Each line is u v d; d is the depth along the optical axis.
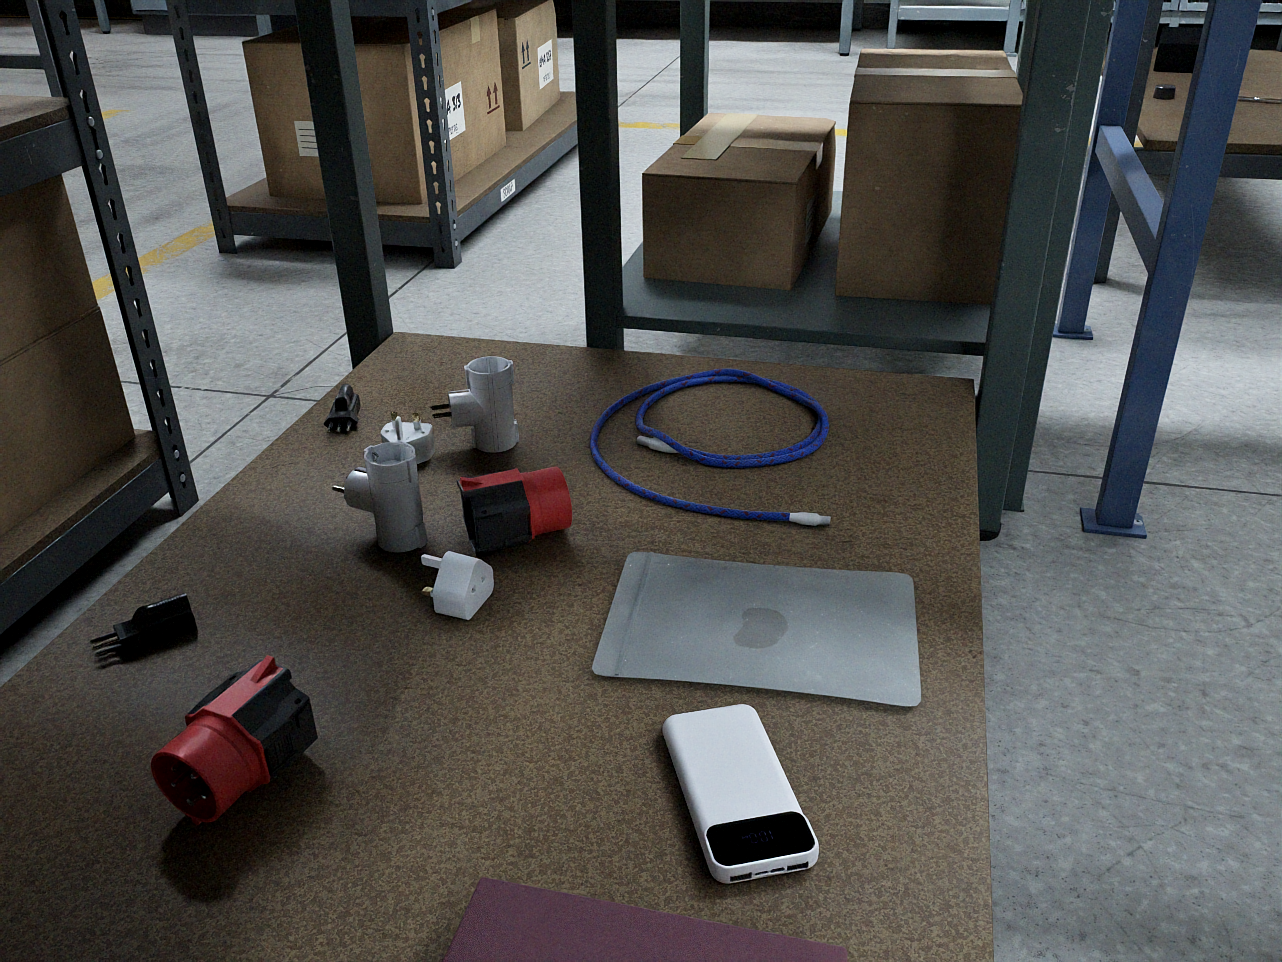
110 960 0.627
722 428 1.173
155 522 1.390
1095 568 1.265
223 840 0.701
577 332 1.895
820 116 3.289
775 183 1.377
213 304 2.044
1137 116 1.897
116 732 0.788
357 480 0.972
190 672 0.844
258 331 1.927
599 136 1.267
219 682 0.833
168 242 2.366
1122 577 1.249
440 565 0.890
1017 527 1.342
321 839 0.700
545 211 2.510
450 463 1.118
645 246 1.466
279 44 2.132
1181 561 1.273
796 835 0.674
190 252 2.307
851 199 1.353
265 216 2.236
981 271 1.364
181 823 0.714
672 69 3.990
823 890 0.659
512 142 2.661
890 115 1.296
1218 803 0.959
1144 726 1.042
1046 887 0.886
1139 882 0.889
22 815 0.722
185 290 2.111
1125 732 1.036
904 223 1.354
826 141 1.593
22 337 1.185
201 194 2.687
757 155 1.483
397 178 2.209
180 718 0.800
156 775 0.706
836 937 0.631
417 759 0.759
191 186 2.752
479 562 0.891
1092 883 0.889
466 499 0.941
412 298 2.051
